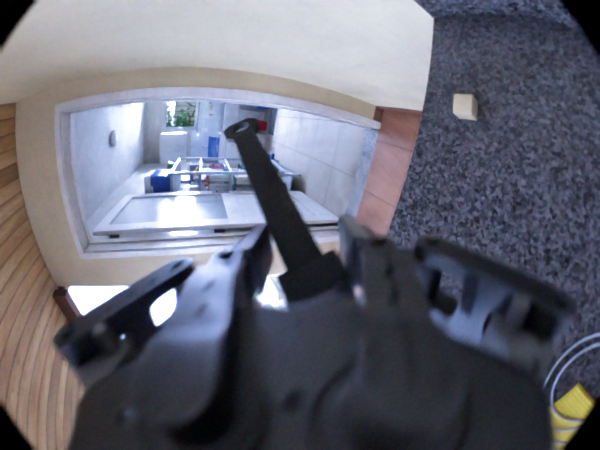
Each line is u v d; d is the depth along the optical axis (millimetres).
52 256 770
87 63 354
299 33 413
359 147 1626
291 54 598
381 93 901
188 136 3799
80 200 869
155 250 1149
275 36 447
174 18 280
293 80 1019
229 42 495
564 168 83
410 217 300
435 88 221
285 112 2993
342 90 1073
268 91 1004
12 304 309
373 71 609
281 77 986
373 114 1325
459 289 221
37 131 439
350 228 89
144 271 1184
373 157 1496
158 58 563
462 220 219
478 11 98
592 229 54
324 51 524
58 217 727
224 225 1488
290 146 2879
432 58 207
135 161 3039
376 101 1137
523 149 129
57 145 565
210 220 1510
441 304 58
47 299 691
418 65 424
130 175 2839
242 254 73
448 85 200
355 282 83
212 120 3851
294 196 2390
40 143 485
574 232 78
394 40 334
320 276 90
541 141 104
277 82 994
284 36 443
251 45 527
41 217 644
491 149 169
